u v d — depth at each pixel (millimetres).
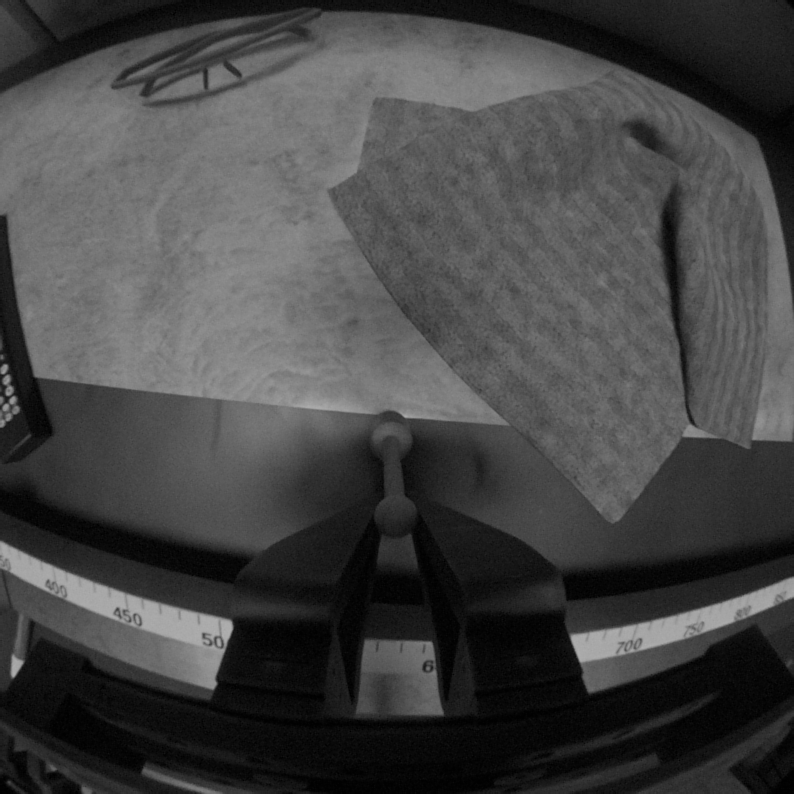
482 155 189
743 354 214
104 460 207
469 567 72
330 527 98
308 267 212
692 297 195
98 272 207
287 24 172
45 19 172
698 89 230
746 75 204
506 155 187
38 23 178
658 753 50
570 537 217
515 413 211
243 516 210
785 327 226
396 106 212
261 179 212
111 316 207
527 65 221
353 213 198
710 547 221
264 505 210
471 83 218
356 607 99
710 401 210
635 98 164
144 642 159
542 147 181
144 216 209
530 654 57
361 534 94
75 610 157
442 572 82
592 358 213
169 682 205
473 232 210
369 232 201
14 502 202
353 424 213
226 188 211
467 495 215
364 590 104
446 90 218
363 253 206
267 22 180
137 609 144
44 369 204
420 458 214
